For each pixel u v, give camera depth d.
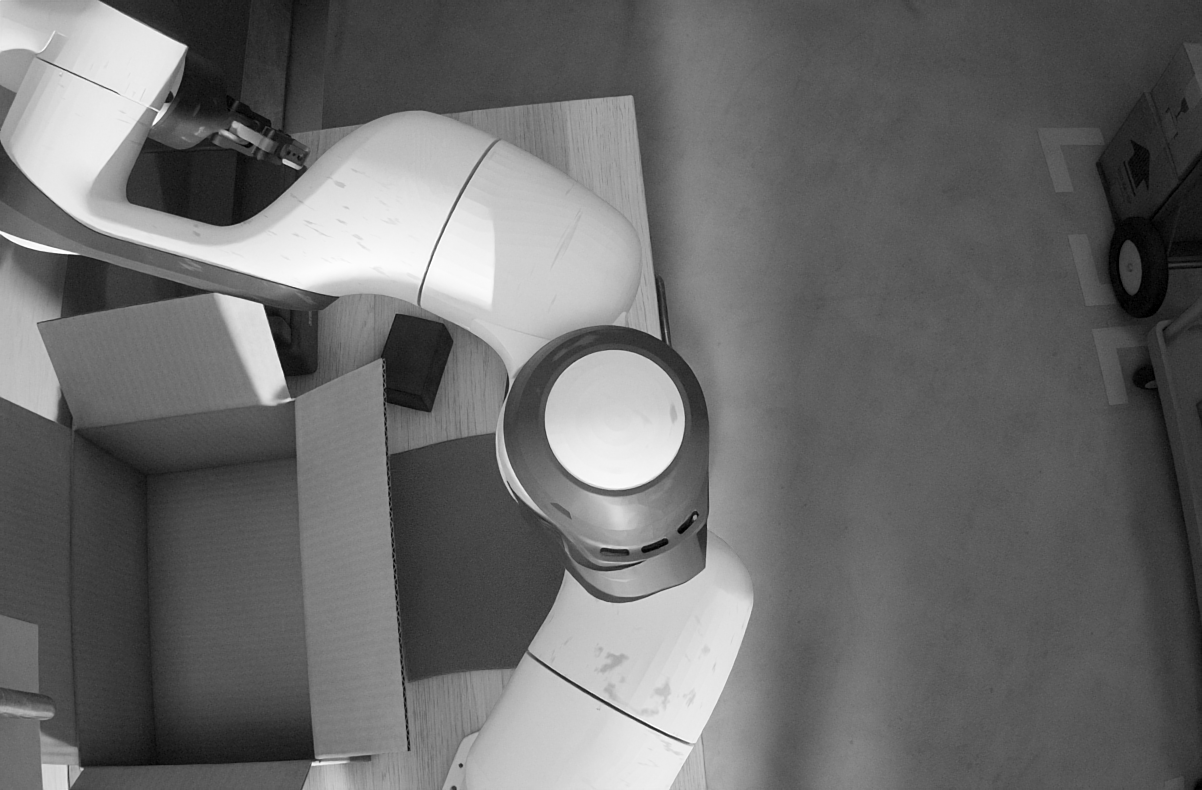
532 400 0.513
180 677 0.951
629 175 1.096
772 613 1.834
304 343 0.993
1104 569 1.823
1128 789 1.692
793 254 2.044
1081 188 2.067
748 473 1.914
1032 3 2.223
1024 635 1.796
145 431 0.891
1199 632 1.771
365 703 0.741
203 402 0.859
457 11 2.268
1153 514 1.848
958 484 1.888
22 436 0.790
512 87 2.195
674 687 0.550
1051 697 1.757
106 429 0.873
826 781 1.738
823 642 1.814
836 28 2.211
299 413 0.851
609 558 0.535
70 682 0.789
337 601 0.780
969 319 1.987
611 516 0.515
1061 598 1.812
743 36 2.212
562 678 0.558
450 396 1.030
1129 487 1.867
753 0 2.243
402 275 0.585
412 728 0.933
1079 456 1.892
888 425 1.929
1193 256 2.009
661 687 0.547
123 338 0.820
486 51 2.228
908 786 1.727
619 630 0.553
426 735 0.931
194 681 0.949
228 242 0.588
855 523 1.876
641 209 1.083
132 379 0.842
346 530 0.787
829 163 2.104
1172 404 1.743
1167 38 2.189
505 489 0.996
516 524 0.985
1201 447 1.736
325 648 0.780
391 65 2.230
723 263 2.045
